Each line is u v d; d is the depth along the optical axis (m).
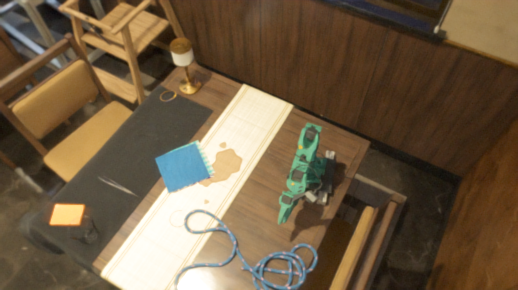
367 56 1.901
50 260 2.059
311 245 1.341
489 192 1.626
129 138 1.570
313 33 1.966
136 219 1.391
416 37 1.687
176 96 1.685
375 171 2.341
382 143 2.336
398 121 2.130
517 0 1.387
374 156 2.396
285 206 1.249
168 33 2.610
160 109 1.647
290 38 2.073
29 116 1.673
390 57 1.836
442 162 2.198
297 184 1.261
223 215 1.399
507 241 1.228
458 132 1.971
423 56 1.740
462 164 2.129
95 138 1.895
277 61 2.264
